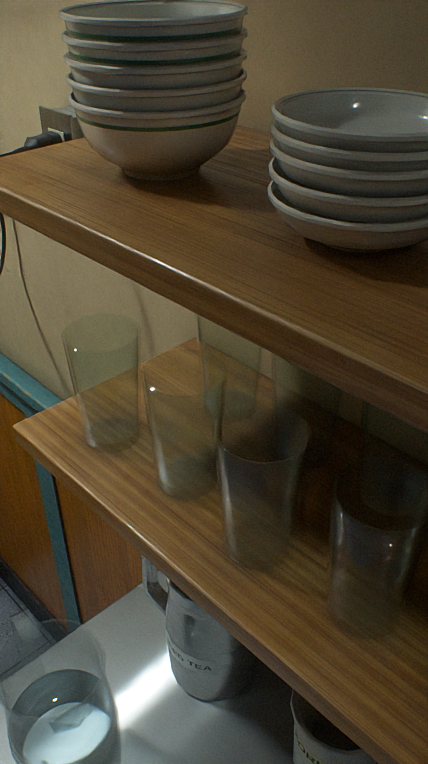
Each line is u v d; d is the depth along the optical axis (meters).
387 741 0.453
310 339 0.347
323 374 0.350
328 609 0.533
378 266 0.410
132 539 0.618
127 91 0.470
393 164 0.366
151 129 0.487
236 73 0.503
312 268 0.408
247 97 0.664
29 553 1.850
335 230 0.393
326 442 0.711
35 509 1.652
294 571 0.573
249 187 0.528
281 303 0.372
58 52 0.862
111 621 1.000
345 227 0.386
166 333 0.938
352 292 0.382
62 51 0.855
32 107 0.959
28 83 0.942
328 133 0.362
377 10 0.531
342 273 0.403
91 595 1.601
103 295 1.022
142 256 0.428
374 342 0.338
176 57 0.461
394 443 0.706
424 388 0.307
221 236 0.449
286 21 0.596
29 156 0.601
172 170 0.528
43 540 1.706
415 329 0.349
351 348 0.334
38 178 0.550
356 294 0.380
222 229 0.459
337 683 0.488
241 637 0.537
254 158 0.591
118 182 0.540
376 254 0.425
